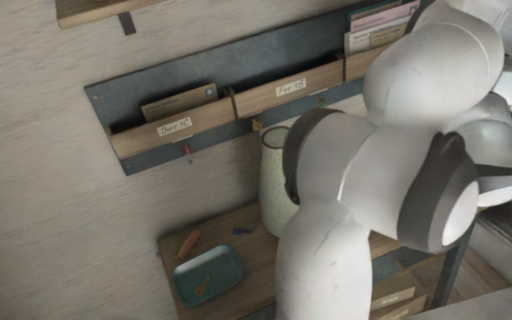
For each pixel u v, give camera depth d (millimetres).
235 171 1146
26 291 1130
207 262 1082
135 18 802
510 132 625
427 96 409
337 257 407
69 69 815
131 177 1028
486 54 448
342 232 419
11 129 844
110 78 853
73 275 1159
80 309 1256
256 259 1077
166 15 820
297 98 1002
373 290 1434
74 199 1005
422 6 557
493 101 636
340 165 430
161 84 893
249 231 1143
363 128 440
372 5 963
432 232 383
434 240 390
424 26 475
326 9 944
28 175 921
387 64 425
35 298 1158
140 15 802
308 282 419
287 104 1054
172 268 1090
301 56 982
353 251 413
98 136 926
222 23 873
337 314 435
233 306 991
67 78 824
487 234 1769
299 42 956
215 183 1145
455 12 507
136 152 926
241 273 1040
